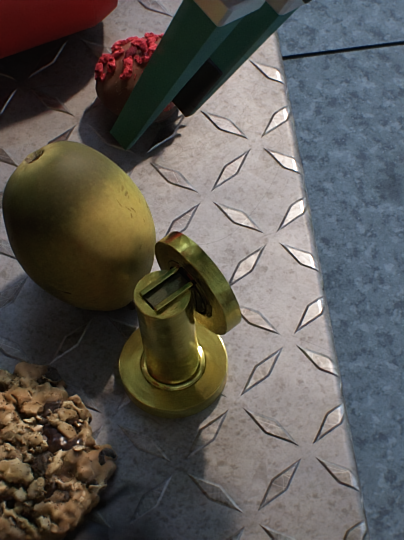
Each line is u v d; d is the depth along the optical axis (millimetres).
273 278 792
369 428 1361
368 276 1440
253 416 753
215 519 727
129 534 725
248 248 802
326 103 1545
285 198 817
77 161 735
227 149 836
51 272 742
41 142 846
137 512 732
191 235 809
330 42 1584
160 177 829
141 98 665
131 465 744
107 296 753
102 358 775
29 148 845
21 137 849
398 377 1384
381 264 1445
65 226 730
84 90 863
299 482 734
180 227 812
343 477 734
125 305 774
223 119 846
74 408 749
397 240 1458
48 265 740
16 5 821
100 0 838
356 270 1444
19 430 738
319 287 788
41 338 783
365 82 1555
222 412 755
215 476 738
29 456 732
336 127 1529
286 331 776
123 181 748
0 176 836
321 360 766
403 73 1558
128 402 762
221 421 753
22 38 837
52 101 860
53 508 721
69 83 866
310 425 749
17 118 856
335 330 1413
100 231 733
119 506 734
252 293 789
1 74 873
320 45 1583
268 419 752
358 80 1557
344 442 743
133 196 749
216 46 640
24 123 854
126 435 752
